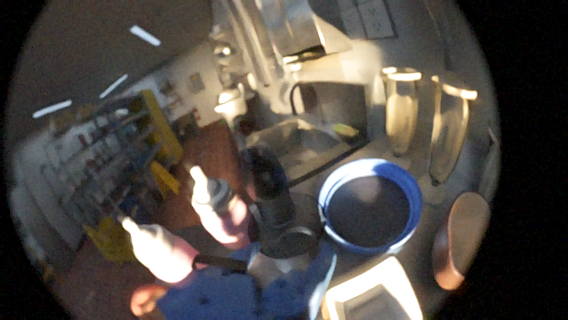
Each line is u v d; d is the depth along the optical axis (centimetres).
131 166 199.5
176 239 17.8
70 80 121.4
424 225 10.1
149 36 196.5
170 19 190.0
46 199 83.9
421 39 11.2
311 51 44.3
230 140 330.2
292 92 50.5
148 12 134.6
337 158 39.3
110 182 165.7
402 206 15.0
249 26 95.5
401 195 16.6
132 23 134.9
